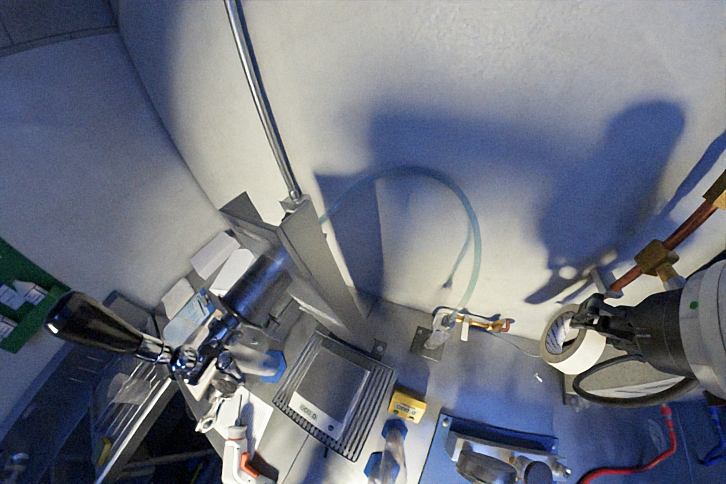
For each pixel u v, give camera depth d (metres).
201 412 0.293
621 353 0.163
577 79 0.083
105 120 0.264
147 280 0.547
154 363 0.058
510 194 0.195
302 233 0.127
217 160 0.466
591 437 0.154
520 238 0.227
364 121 0.215
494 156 0.175
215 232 0.920
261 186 0.445
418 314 0.545
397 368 0.425
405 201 0.282
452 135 0.182
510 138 0.153
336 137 0.249
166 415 0.510
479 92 0.138
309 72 0.187
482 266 0.302
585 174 0.128
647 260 0.096
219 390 0.307
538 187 0.170
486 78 0.126
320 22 0.135
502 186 0.194
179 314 0.559
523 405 0.280
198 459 0.414
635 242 0.124
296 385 0.381
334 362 0.402
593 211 0.144
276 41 0.162
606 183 0.118
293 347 0.487
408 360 0.439
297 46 0.163
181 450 0.418
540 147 0.142
